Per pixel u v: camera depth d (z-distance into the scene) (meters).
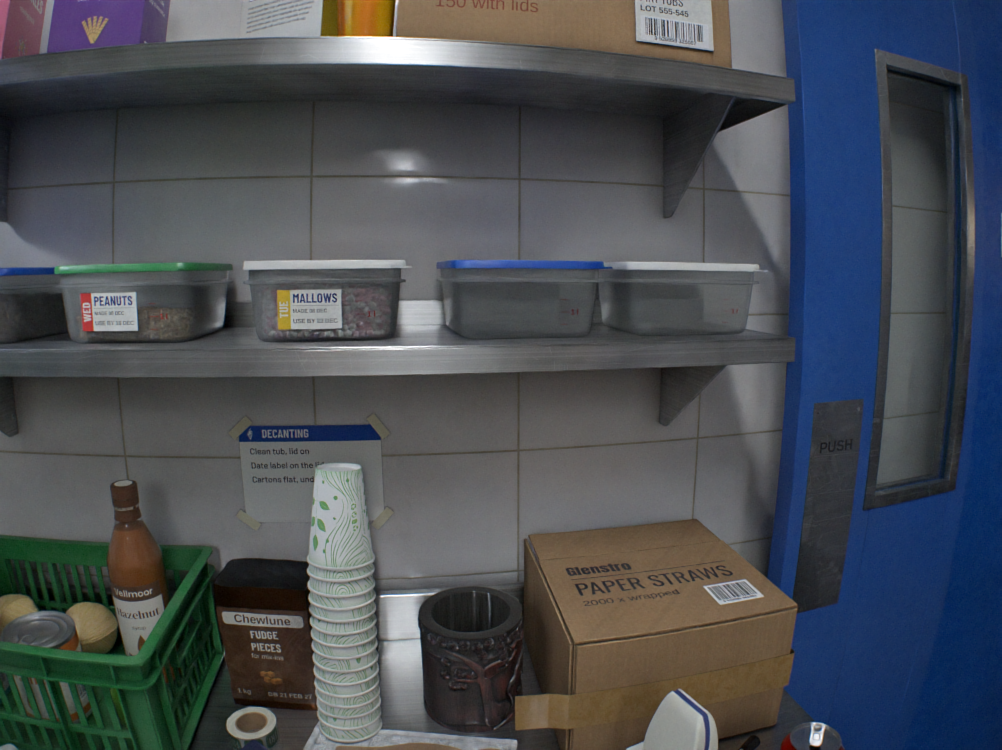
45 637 0.566
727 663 0.622
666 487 0.971
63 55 0.525
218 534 0.835
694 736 0.456
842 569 0.889
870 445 0.879
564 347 0.658
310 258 0.836
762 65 0.951
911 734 0.987
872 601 0.915
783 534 0.870
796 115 0.829
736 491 1.000
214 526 0.833
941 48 0.863
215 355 0.586
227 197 0.805
